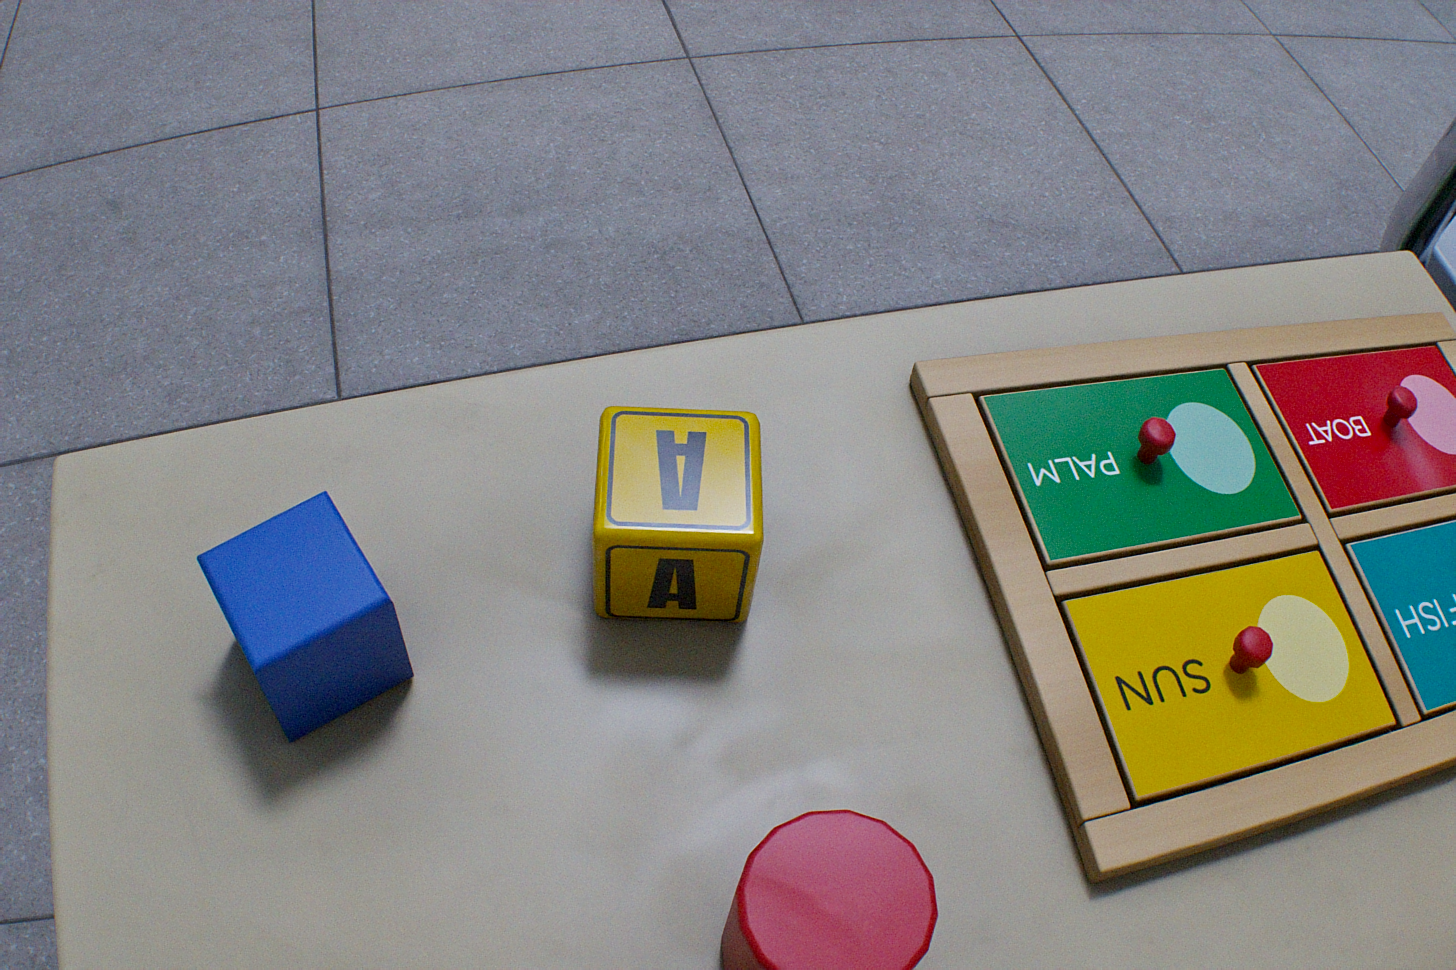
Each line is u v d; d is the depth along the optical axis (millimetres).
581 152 1182
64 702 296
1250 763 299
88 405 971
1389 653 320
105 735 292
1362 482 356
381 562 328
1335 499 351
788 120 1232
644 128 1209
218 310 1040
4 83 1229
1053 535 336
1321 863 292
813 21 1342
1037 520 339
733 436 309
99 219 1101
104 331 1019
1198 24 1431
